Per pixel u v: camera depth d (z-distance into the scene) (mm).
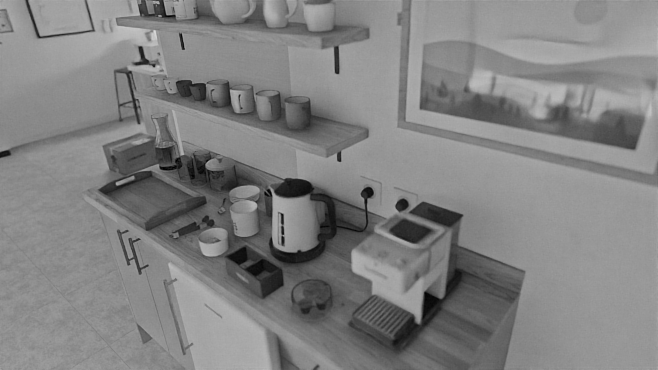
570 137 931
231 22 1340
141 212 1597
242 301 1168
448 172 1177
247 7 1339
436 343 1016
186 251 1381
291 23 1311
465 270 1246
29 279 2730
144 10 1626
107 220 1833
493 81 994
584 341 1099
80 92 5257
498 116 1017
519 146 1006
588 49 849
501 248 1157
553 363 1184
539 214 1052
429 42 1062
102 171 4189
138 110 5858
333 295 1175
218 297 1279
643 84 812
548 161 972
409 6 1053
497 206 1118
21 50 4692
